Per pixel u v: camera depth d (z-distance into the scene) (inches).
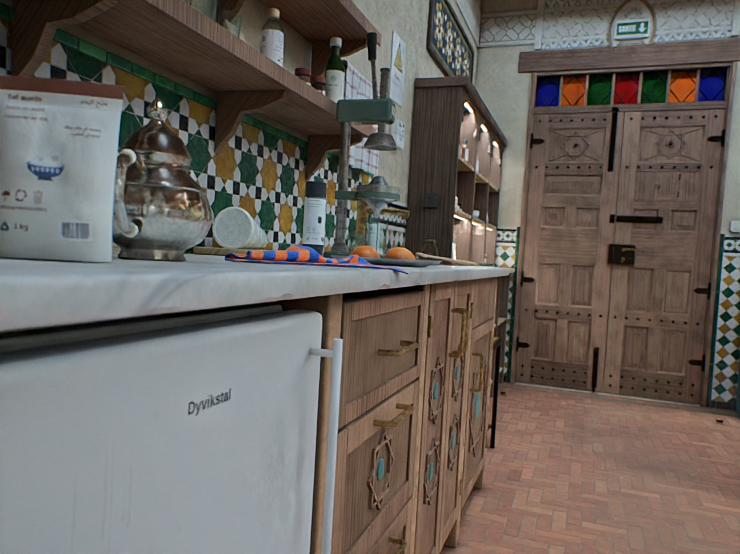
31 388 16.06
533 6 185.42
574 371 183.86
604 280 180.77
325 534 32.05
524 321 188.42
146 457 20.53
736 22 167.79
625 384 179.71
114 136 22.41
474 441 89.56
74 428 17.52
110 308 15.97
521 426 140.26
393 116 65.29
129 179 28.31
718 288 171.48
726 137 169.35
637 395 178.76
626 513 94.50
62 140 21.74
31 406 16.11
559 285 184.90
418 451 56.66
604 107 179.51
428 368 58.02
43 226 21.49
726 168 170.18
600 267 181.03
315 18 72.96
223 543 25.52
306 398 32.28
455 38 159.67
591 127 180.96
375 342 43.18
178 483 22.30
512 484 103.46
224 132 61.49
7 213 21.48
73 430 17.49
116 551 19.53
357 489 41.71
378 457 45.74
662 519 93.20
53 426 16.82
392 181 119.51
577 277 183.33
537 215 186.39
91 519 18.41
